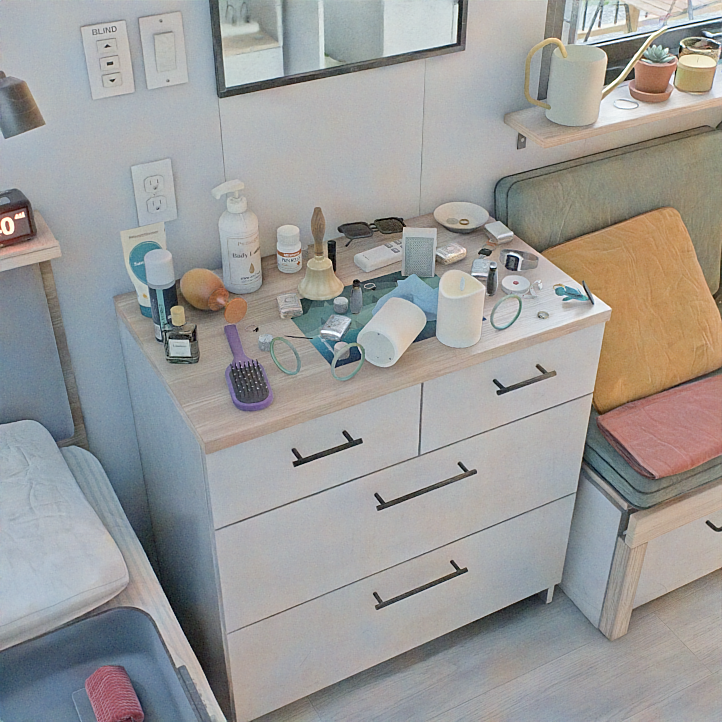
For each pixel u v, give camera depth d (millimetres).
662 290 2152
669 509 2025
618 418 2060
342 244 1984
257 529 1686
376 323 1637
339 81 1824
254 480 1622
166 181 1761
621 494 2021
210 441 1523
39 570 1469
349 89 1843
